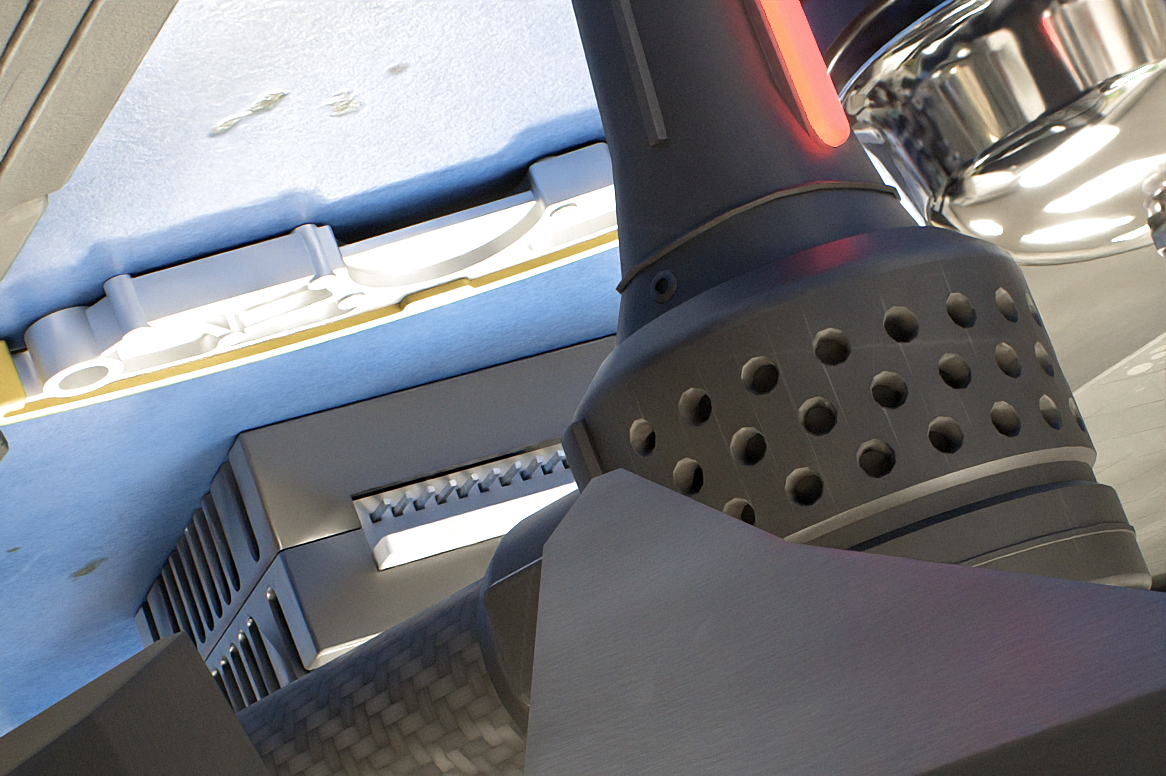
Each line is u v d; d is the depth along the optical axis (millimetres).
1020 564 279
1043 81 361
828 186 295
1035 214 374
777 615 99
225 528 511
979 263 291
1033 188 369
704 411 287
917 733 77
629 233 300
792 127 297
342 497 493
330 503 492
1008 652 82
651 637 103
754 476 281
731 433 282
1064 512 284
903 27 376
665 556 118
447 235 417
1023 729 74
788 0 302
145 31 234
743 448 284
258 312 415
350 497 493
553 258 431
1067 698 75
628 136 300
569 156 417
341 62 359
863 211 296
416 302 425
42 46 224
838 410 280
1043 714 74
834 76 385
